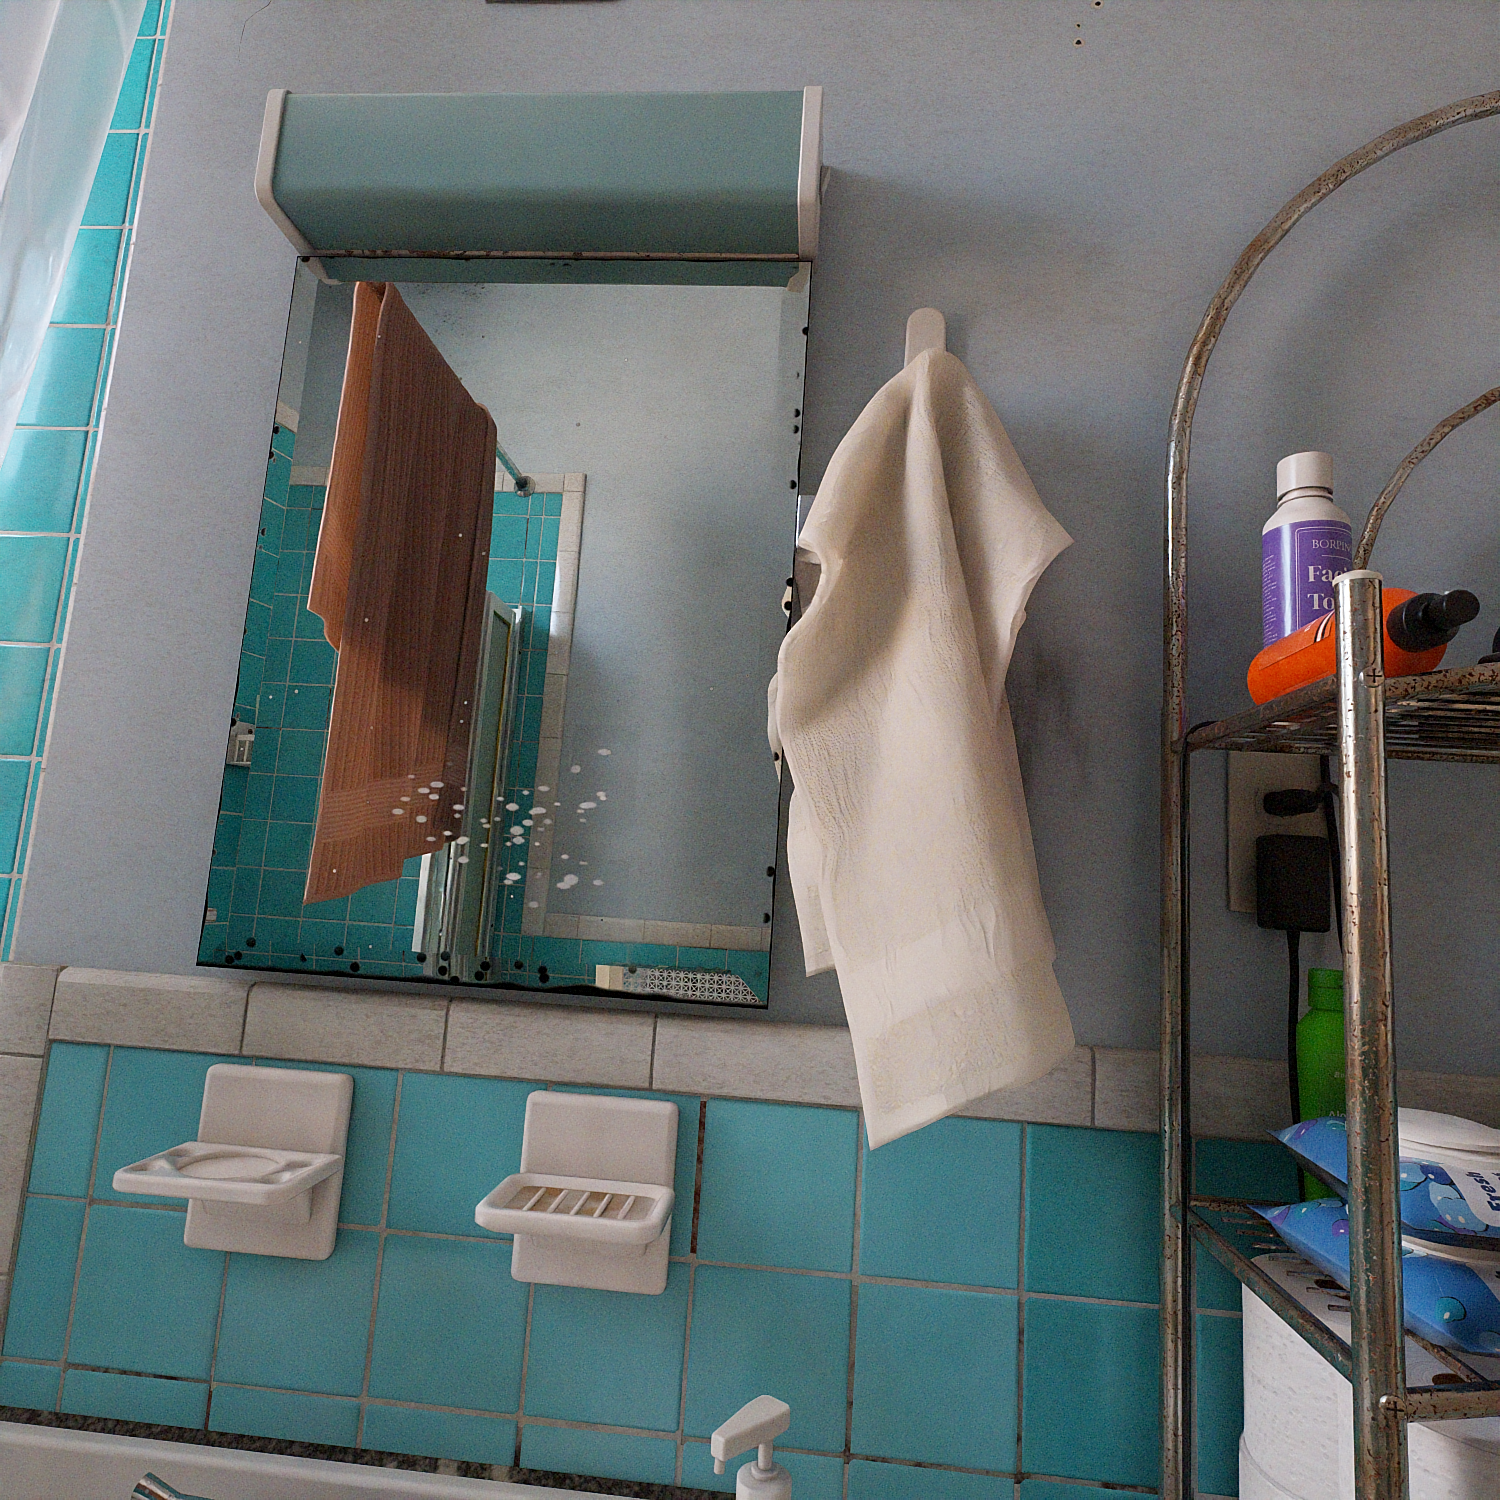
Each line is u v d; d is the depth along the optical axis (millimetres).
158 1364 675
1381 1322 390
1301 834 671
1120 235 752
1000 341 746
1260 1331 549
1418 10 760
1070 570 716
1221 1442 617
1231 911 672
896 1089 564
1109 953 674
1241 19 771
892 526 665
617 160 702
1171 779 653
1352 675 430
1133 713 697
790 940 692
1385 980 408
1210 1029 661
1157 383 732
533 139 710
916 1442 631
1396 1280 392
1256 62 764
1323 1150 508
